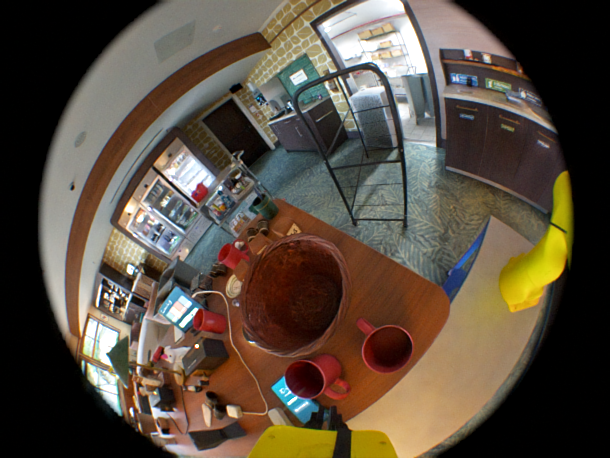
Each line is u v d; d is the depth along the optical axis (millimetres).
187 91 1302
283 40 1360
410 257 1061
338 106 2176
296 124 2440
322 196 2012
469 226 868
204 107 2696
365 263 361
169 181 2594
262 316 305
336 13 677
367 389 181
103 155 802
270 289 365
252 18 801
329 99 2090
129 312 2449
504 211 665
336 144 2568
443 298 219
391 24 1364
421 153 1579
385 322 258
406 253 1098
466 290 283
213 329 394
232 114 3561
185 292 445
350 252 400
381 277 321
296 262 382
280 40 1376
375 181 1711
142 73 515
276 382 251
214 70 1351
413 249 1081
